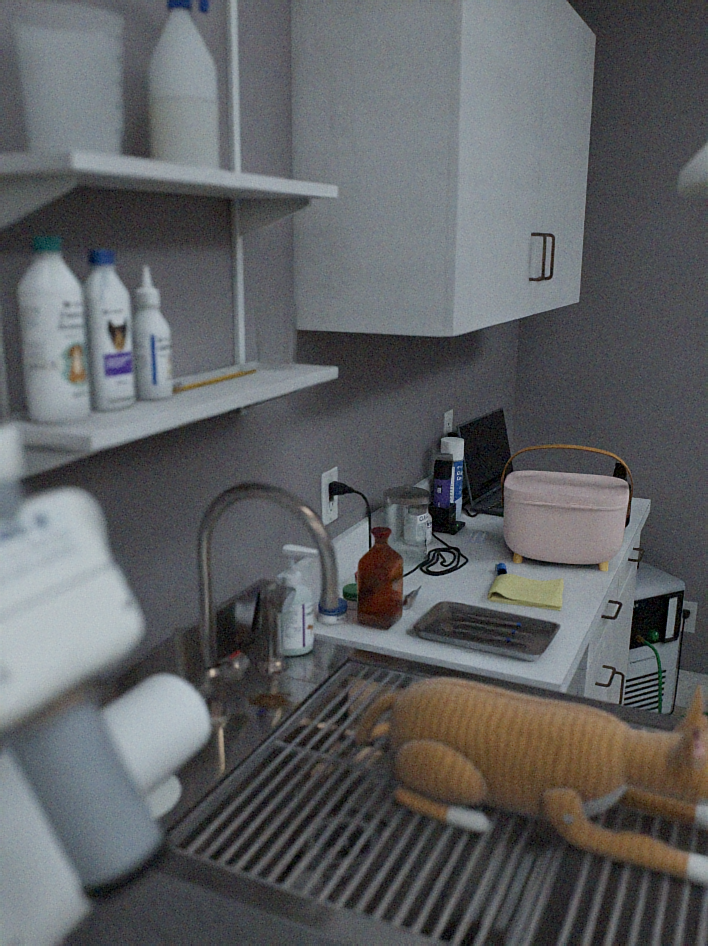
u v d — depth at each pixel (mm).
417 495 1958
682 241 2777
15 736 535
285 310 1566
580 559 1942
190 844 1103
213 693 1270
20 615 522
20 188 904
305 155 1513
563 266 2200
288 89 1487
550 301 2111
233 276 1398
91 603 570
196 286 1314
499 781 1052
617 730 1020
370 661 1486
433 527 2218
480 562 2010
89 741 555
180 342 1294
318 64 1465
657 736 1012
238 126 1345
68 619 549
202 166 1099
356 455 1923
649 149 2756
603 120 2794
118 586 596
